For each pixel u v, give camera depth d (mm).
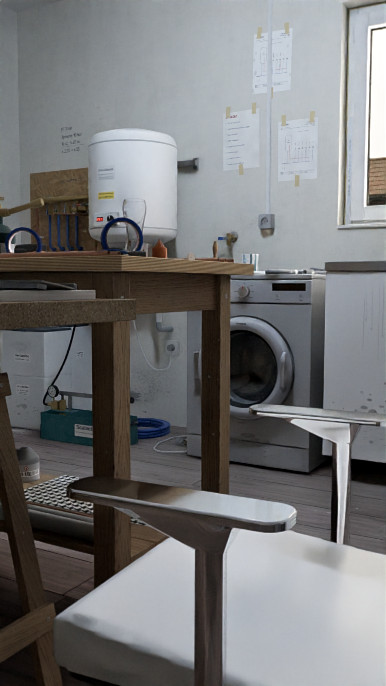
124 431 1415
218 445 1796
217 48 3578
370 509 2442
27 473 2009
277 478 2831
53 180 4178
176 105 3726
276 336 2851
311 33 3320
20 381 3776
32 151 4267
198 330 3078
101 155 3404
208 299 1729
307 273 2888
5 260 1447
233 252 3617
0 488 1262
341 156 3328
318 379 2916
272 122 3454
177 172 3753
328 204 3339
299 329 2835
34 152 4259
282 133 3430
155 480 2796
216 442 1798
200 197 3693
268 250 3516
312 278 2799
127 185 3370
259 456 2972
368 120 3311
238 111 3542
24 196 4327
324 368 2782
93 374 1400
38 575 1280
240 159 3556
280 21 3395
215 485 1809
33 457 2024
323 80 3307
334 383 2766
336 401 2767
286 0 3372
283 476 2861
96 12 3948
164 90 3757
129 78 3866
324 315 2946
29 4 4122
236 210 3590
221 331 1773
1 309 941
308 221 3397
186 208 3741
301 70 3359
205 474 1822
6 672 1409
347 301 2714
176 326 3828
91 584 1824
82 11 3997
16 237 4332
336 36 3260
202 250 3710
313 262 3399
